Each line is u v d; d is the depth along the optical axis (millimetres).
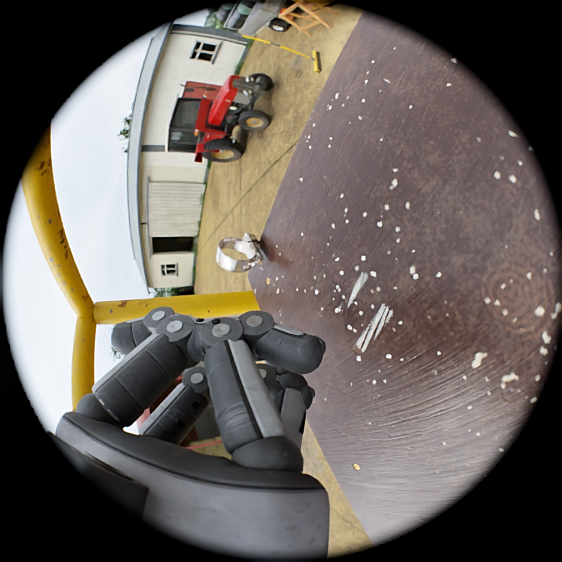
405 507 62
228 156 4482
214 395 53
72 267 188
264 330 77
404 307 94
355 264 122
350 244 125
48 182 97
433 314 79
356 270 122
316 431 160
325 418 149
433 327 79
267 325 80
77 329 221
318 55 1706
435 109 58
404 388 90
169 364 63
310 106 2119
